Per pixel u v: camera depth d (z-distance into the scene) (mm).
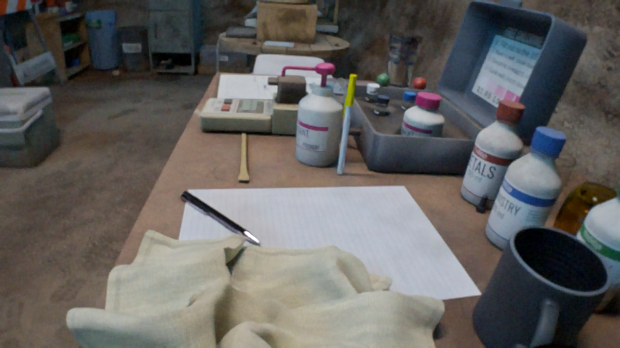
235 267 338
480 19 706
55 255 1360
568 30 467
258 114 630
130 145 2261
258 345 215
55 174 1884
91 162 2034
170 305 293
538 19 556
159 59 3911
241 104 669
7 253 1326
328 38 2119
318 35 2194
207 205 429
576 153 1133
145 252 353
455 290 353
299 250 382
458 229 447
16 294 1160
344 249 396
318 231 420
